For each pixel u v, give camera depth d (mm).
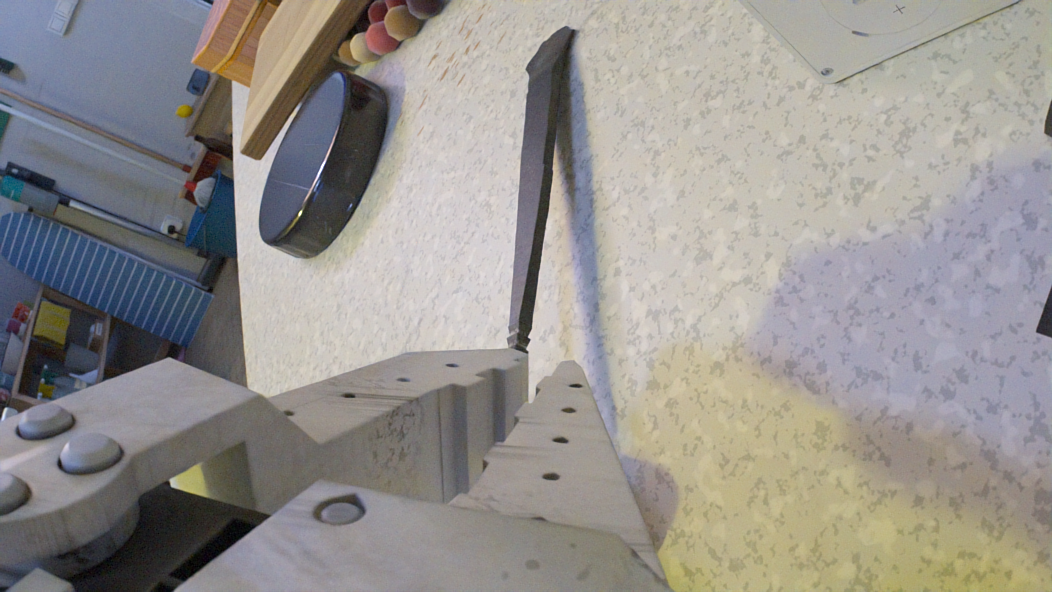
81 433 64
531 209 193
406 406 99
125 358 3665
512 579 53
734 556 129
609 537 58
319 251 329
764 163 154
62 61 2766
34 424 62
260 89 414
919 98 128
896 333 119
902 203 126
